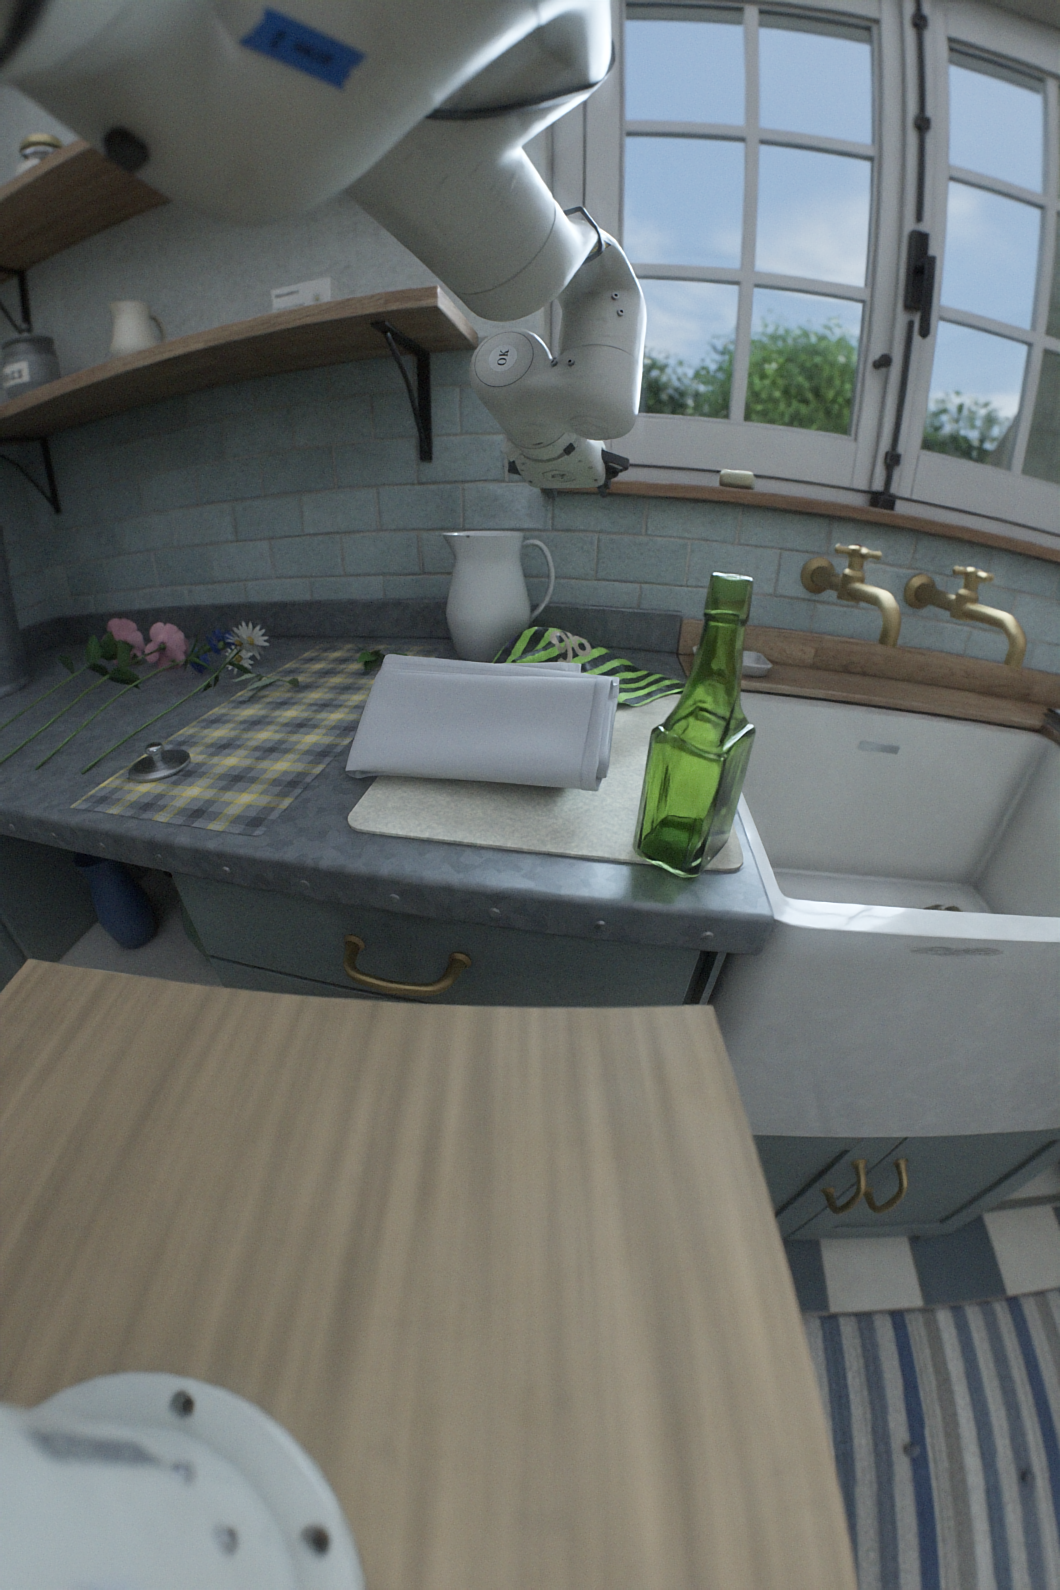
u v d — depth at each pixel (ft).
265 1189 0.551
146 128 0.264
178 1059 0.698
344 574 2.995
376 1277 0.475
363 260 2.067
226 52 0.234
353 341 2.001
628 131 1.750
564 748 1.337
